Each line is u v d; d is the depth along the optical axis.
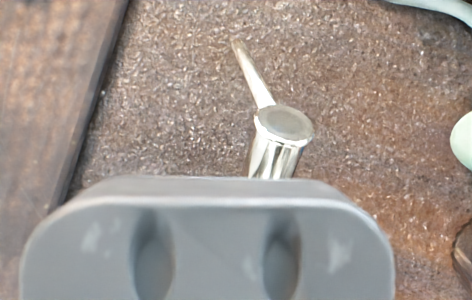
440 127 0.513
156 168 0.498
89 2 0.464
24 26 0.462
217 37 0.491
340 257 0.093
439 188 0.518
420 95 0.509
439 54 0.507
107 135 0.492
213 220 0.089
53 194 0.476
